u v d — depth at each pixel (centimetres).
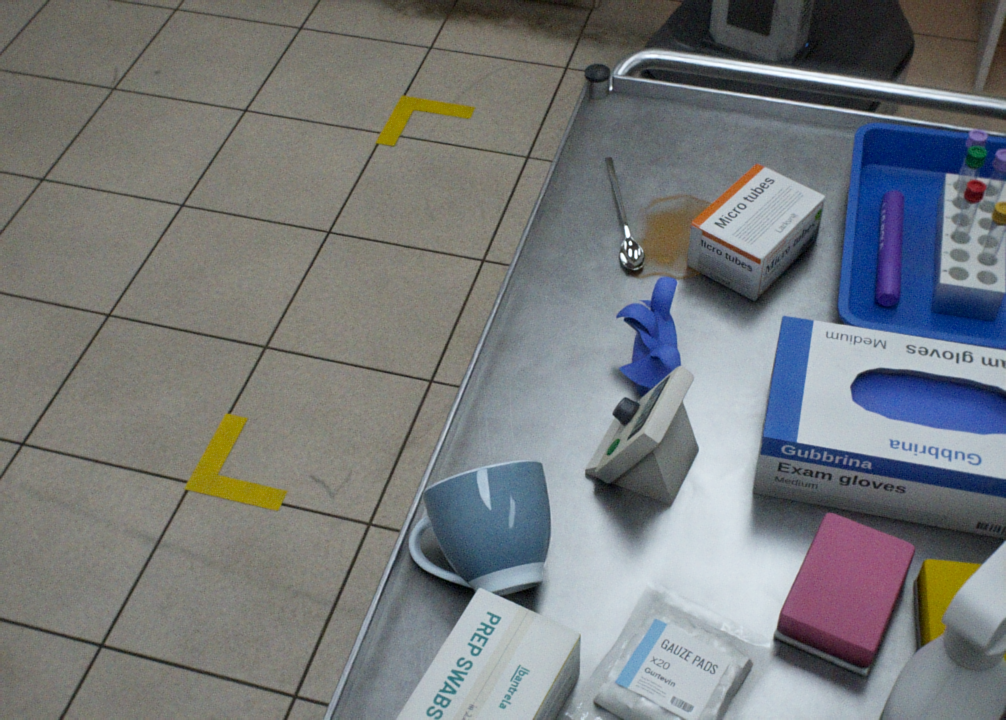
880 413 96.4
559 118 266.2
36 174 259.3
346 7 294.4
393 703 88.1
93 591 195.7
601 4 292.3
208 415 217.5
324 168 258.0
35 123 270.0
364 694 88.6
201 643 189.5
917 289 111.6
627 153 124.8
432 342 226.8
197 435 214.8
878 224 117.0
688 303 111.6
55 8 297.4
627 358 107.7
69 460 212.1
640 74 248.4
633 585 93.6
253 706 182.7
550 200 120.7
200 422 216.6
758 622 91.3
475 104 270.0
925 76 271.8
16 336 230.6
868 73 234.5
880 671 88.6
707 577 93.8
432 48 283.6
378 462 210.1
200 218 249.5
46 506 206.2
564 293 112.8
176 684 185.3
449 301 233.2
